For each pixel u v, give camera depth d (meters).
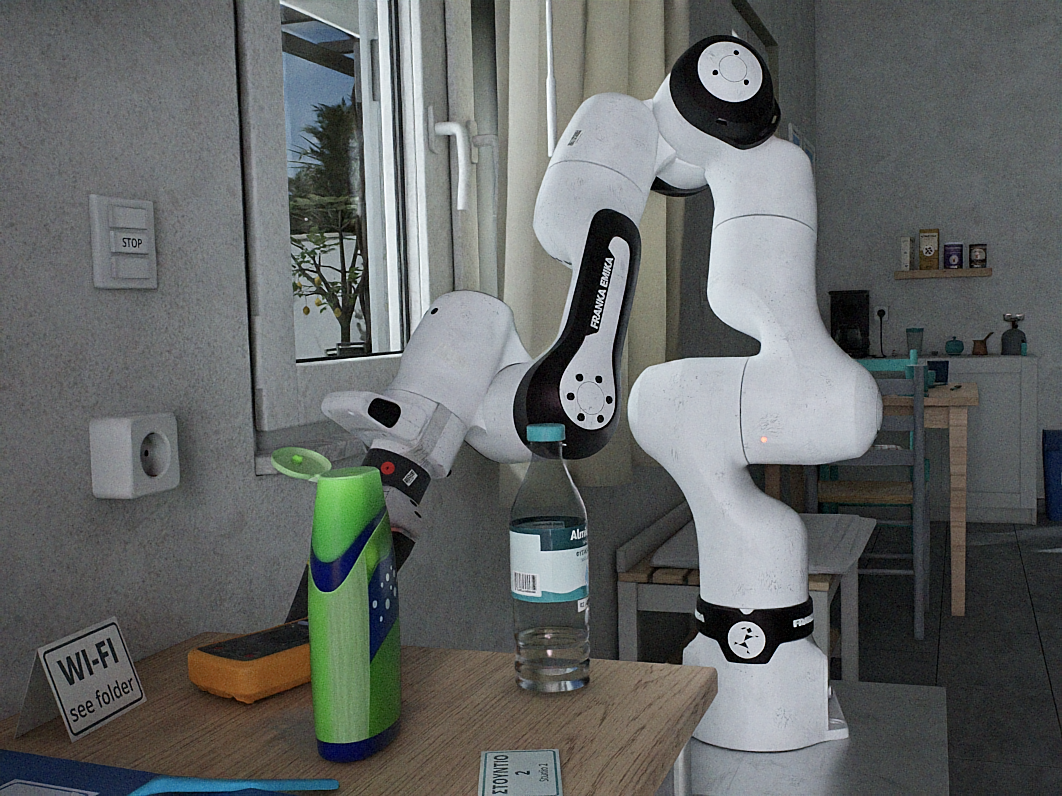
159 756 0.867
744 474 1.260
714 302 1.276
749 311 1.237
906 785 1.113
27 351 0.998
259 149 1.349
